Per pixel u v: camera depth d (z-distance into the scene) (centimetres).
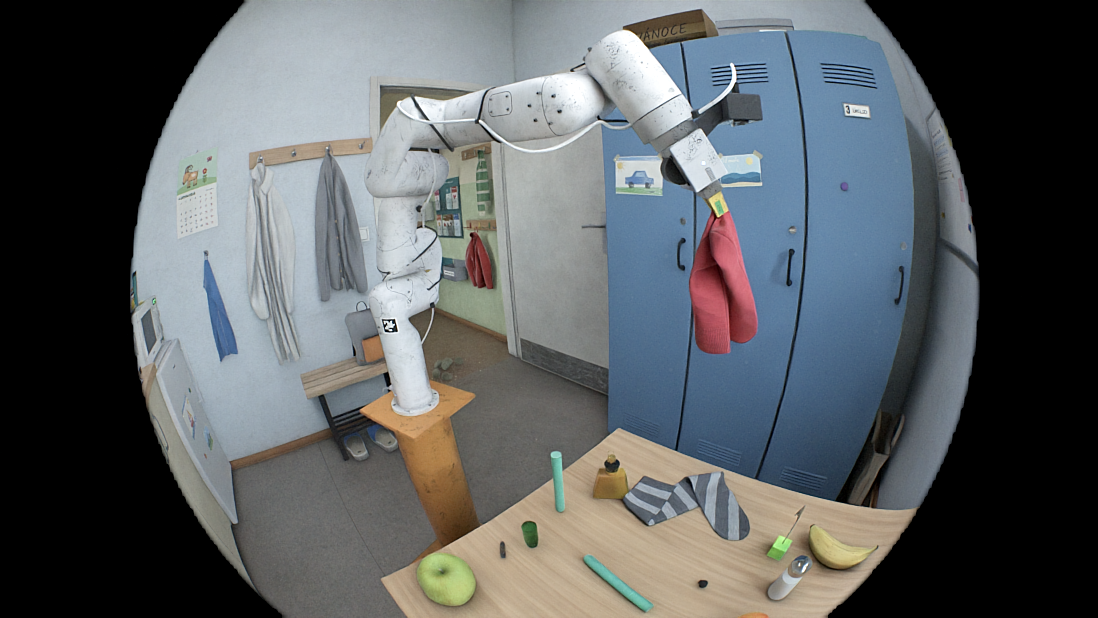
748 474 117.7
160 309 86.9
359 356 166.7
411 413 75.5
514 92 36.3
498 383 239.3
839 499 97.5
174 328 96.4
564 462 159.2
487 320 327.8
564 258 215.6
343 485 134.5
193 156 91.7
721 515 43.4
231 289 125.6
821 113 74.7
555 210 211.7
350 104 156.2
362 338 165.5
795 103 79.8
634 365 150.4
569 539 43.6
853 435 83.8
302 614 50.6
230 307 125.8
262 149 125.8
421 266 73.3
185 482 44.2
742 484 49.1
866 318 78.6
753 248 103.6
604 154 136.3
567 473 58.3
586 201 193.6
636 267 138.9
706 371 125.6
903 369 99.2
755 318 41.3
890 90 51.8
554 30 195.6
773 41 76.5
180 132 76.7
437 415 76.3
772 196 94.7
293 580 68.7
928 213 79.1
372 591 79.8
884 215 68.3
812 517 36.7
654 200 126.1
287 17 105.8
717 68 94.0
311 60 130.5
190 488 46.8
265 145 126.5
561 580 36.3
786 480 104.9
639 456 61.0
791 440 102.9
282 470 134.2
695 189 36.2
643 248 134.6
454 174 315.5
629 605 31.1
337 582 78.5
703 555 37.0
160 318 86.8
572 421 192.5
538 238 227.9
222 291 121.4
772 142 89.6
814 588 22.8
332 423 147.6
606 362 210.3
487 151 270.5
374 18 148.0
